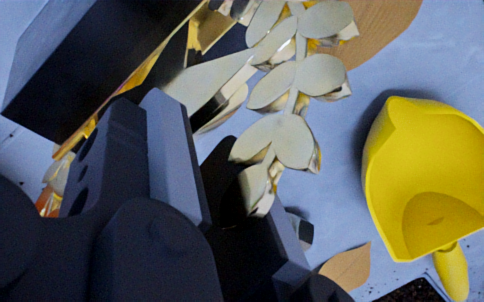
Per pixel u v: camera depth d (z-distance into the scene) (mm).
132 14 115
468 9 222
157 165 58
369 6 196
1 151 217
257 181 60
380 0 193
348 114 255
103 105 117
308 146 56
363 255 369
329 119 254
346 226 342
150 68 113
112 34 117
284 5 77
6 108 125
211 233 75
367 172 240
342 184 302
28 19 175
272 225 64
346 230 346
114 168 54
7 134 211
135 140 64
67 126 129
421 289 585
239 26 124
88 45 118
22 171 229
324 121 255
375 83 243
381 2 193
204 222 51
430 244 299
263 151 63
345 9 65
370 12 198
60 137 129
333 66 60
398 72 241
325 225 334
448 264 326
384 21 198
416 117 260
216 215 77
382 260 397
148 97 78
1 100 197
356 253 368
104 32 116
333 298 55
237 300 62
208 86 82
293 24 72
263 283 61
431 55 238
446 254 318
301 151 57
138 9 114
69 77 123
